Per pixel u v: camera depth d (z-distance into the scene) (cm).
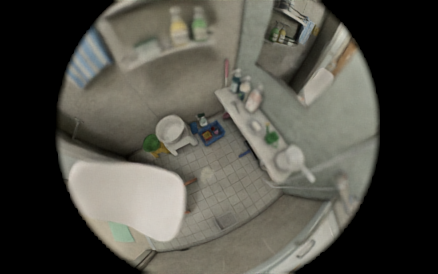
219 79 73.8
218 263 24.6
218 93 73.9
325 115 25.4
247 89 58.5
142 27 20.9
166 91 58.4
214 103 99.0
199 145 99.1
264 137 55.3
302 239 17.6
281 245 22.1
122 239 33.9
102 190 21.6
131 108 51.1
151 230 28.5
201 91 75.9
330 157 26.2
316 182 35.5
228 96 72.3
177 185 44.1
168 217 35.5
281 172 45.3
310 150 37.5
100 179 22.1
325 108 24.5
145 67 37.5
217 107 108.1
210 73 64.5
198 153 94.9
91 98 25.9
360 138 11.8
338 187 16.2
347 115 16.0
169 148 76.5
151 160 88.7
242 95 63.8
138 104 52.6
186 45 32.2
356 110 12.1
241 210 68.2
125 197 32.9
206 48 46.3
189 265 24.5
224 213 67.2
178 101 72.1
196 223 61.4
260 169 86.9
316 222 20.6
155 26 23.7
